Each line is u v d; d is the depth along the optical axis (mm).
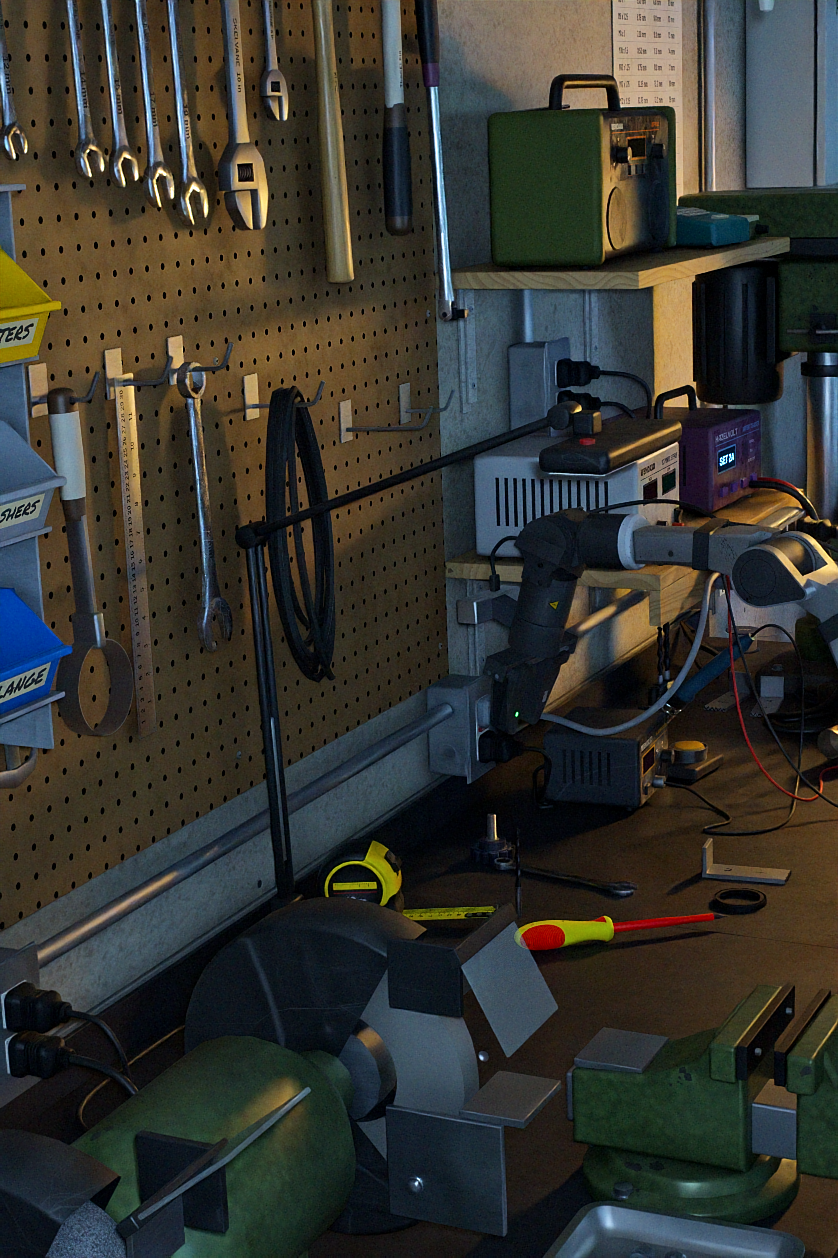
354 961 1460
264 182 2023
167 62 1917
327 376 2222
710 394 3079
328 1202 1356
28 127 1742
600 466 1767
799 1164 1626
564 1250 1570
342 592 2283
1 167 1714
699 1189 1639
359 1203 1503
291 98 2118
